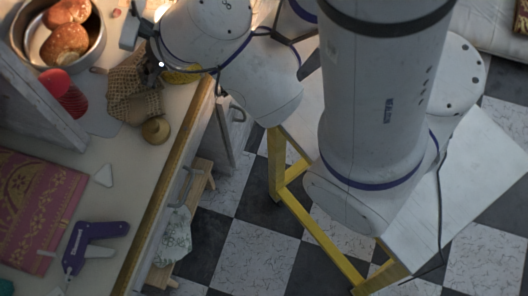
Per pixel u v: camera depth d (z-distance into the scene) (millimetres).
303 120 1103
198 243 1794
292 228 1809
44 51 1063
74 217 1031
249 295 1734
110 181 1050
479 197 1044
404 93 533
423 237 1018
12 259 995
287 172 1660
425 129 721
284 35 833
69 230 1022
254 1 1396
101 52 1137
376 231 802
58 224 1016
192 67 1130
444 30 477
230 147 1606
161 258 1535
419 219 1030
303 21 814
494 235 1797
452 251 1779
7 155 1066
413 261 1002
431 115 807
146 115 1069
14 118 983
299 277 1753
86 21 1172
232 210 1833
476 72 820
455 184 1054
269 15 862
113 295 978
